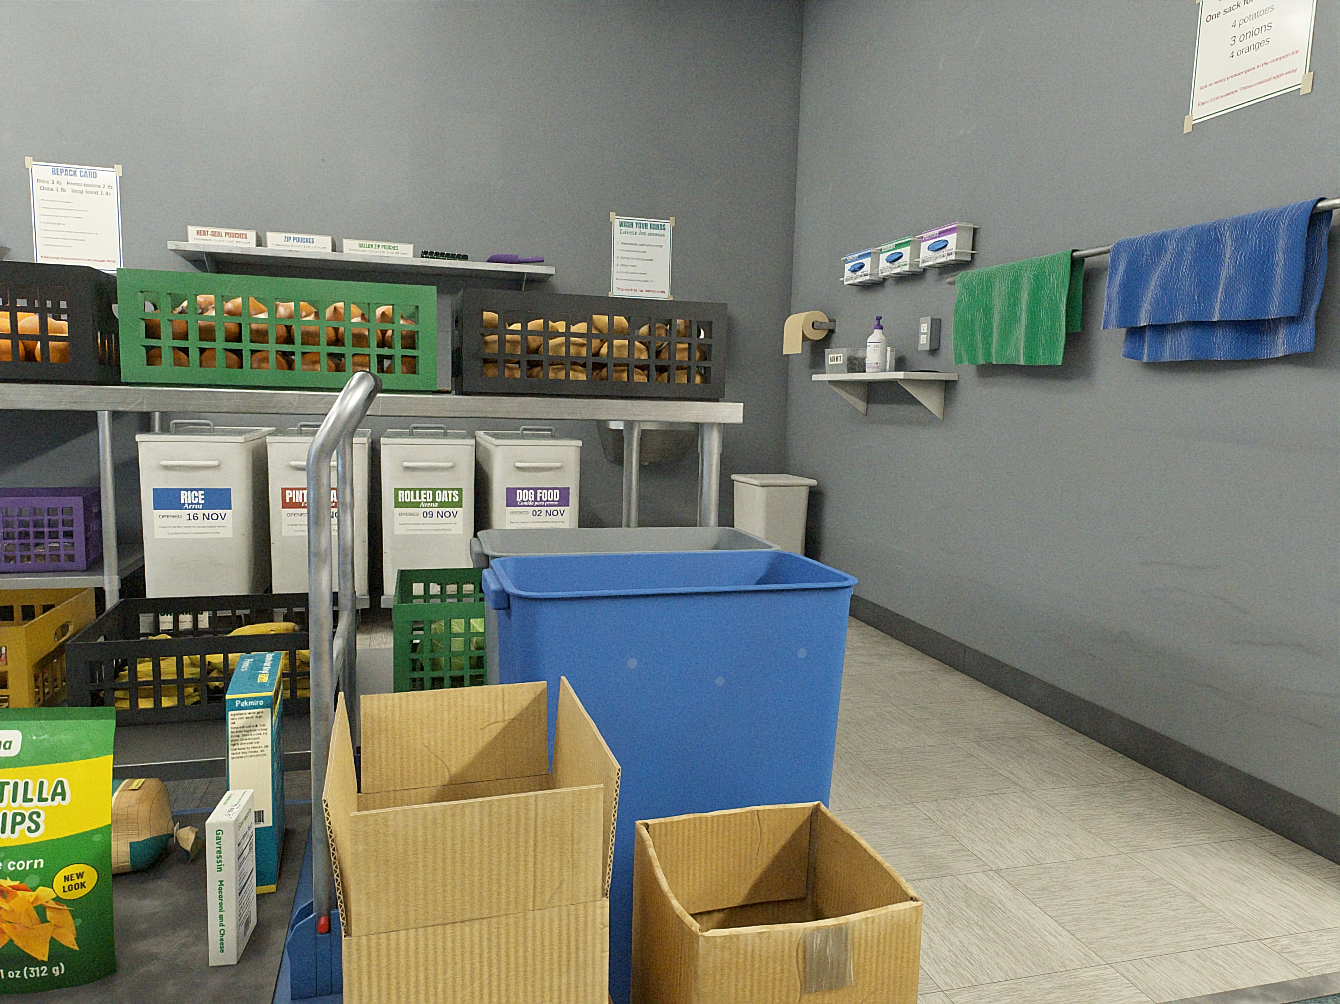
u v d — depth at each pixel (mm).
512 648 1163
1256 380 2050
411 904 755
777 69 4334
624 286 4258
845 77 3932
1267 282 1921
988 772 2290
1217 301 2040
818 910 1163
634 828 1200
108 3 3590
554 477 3499
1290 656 1977
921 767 2309
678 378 1807
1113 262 2328
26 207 3596
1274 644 2013
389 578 3374
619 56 4132
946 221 3207
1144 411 2357
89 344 1505
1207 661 2179
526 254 4124
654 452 4138
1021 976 1480
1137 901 1715
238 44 3724
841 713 2688
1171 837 1974
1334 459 1882
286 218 3845
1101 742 2503
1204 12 2178
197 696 1860
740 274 4404
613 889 1205
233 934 1114
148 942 1160
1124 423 2422
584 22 4074
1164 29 2294
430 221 3999
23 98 3552
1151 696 2342
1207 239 2056
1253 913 1687
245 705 1238
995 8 2941
